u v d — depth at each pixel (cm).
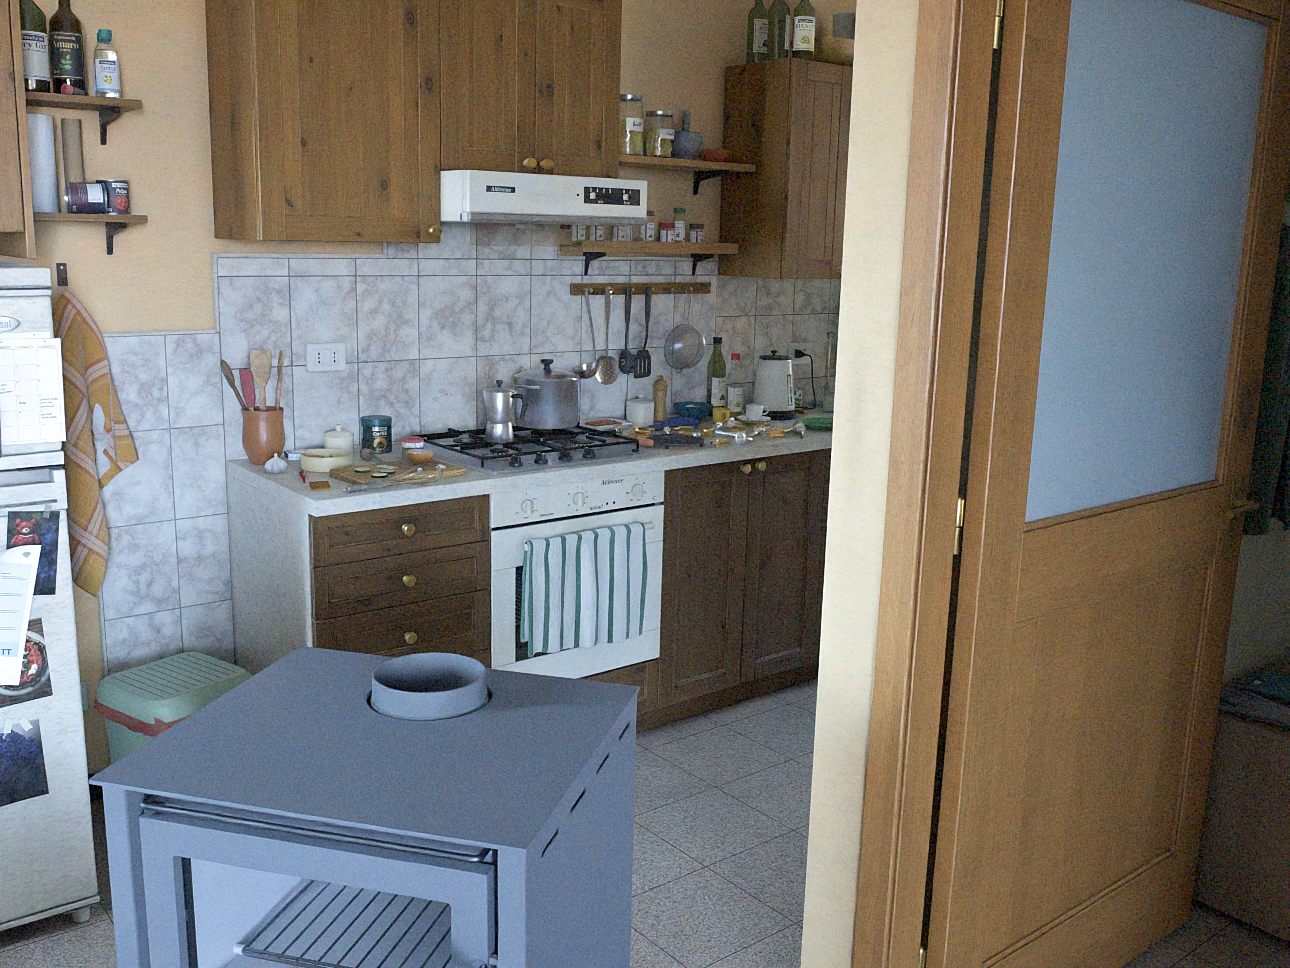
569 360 392.1
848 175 191.5
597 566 333.1
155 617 320.5
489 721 147.8
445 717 148.7
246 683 157.8
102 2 286.5
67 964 247.3
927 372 182.2
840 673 205.0
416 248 350.2
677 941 262.6
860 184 189.8
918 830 201.4
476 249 363.2
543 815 124.3
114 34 289.5
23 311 232.7
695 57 404.0
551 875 128.4
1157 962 258.4
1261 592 299.1
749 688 400.9
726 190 418.2
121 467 306.4
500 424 332.6
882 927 202.0
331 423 343.0
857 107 188.5
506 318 374.0
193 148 306.1
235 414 324.7
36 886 253.6
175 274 308.9
